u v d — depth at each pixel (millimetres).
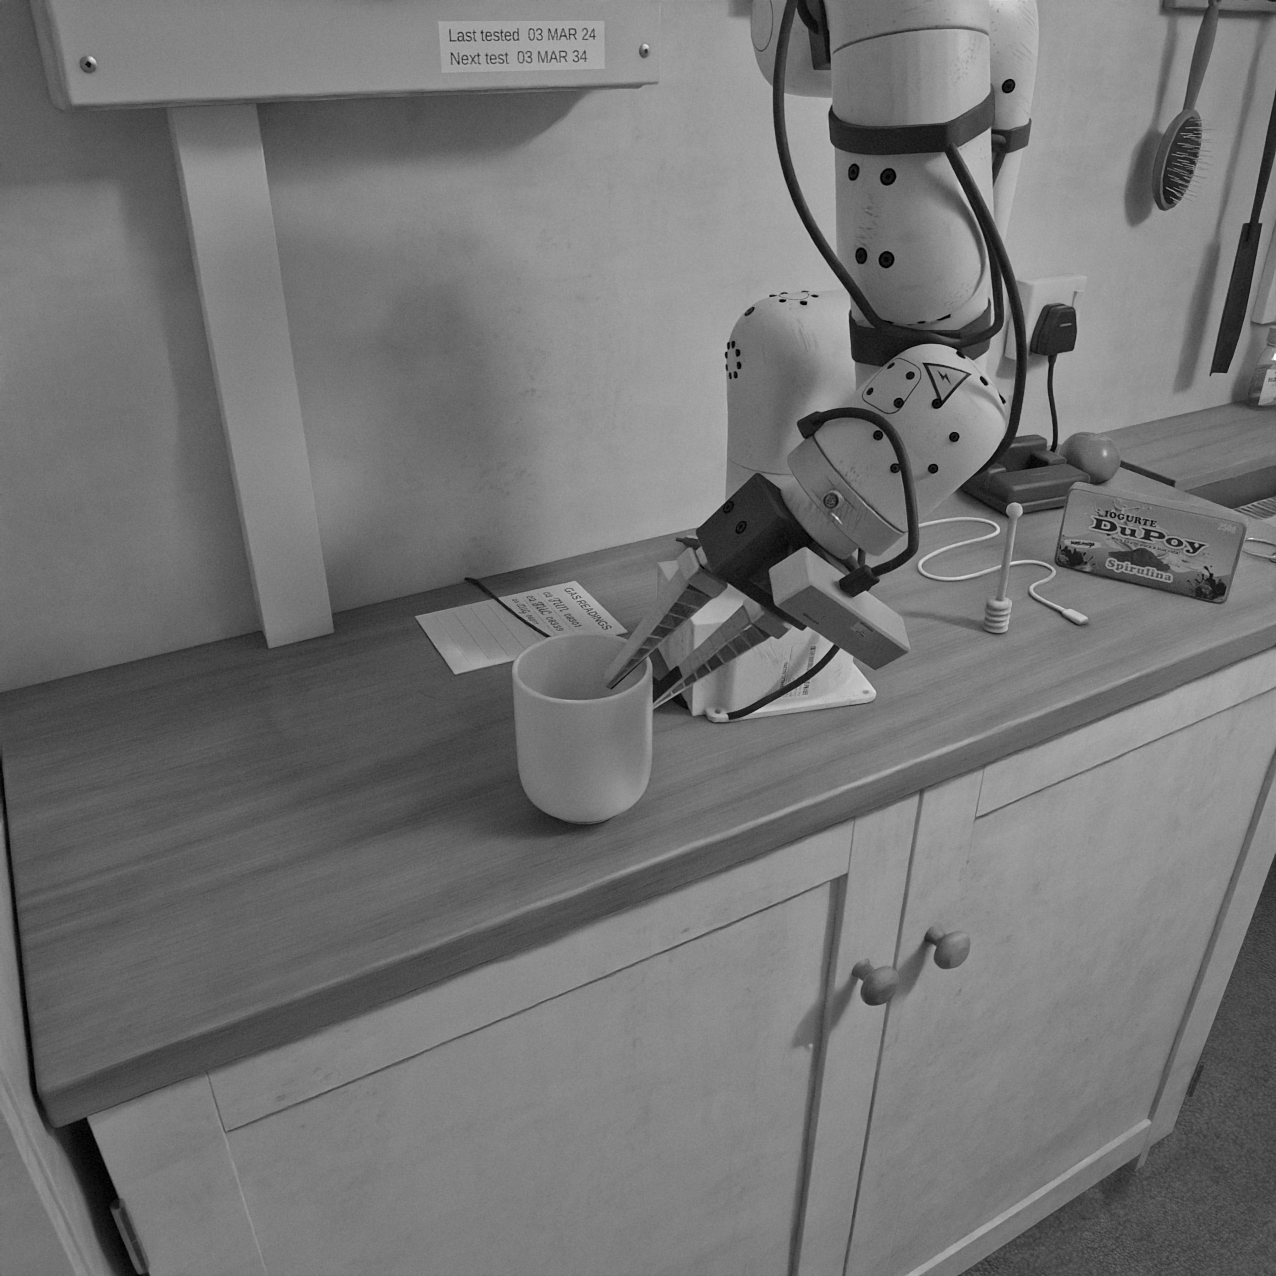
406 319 868
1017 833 900
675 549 1052
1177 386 1397
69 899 630
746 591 628
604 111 876
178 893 636
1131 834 1004
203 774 737
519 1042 703
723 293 1003
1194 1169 1458
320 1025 585
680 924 721
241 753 759
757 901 752
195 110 700
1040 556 1038
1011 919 957
